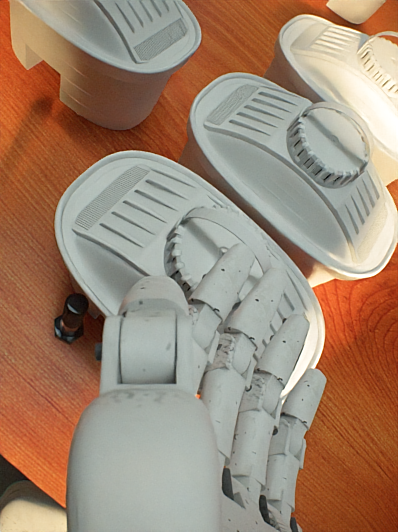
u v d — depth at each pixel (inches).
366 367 14.61
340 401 13.90
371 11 19.73
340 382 14.11
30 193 12.60
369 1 18.91
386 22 21.89
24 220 12.31
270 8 18.73
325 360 14.16
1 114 13.00
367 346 14.87
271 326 9.32
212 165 10.78
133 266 8.55
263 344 9.28
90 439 2.10
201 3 17.36
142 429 2.14
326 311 14.73
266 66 17.34
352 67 12.37
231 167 10.96
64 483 10.59
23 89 13.50
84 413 2.31
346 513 12.79
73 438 2.19
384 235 12.06
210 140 11.00
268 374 6.68
